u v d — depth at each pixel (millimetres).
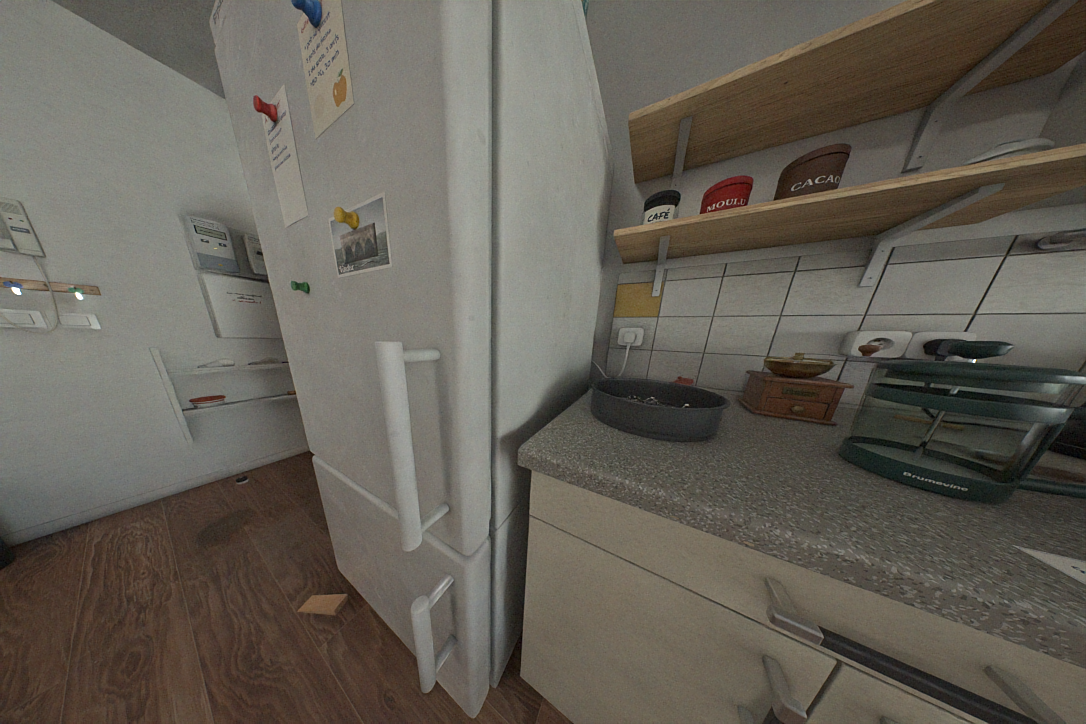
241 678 500
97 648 538
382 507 418
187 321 995
